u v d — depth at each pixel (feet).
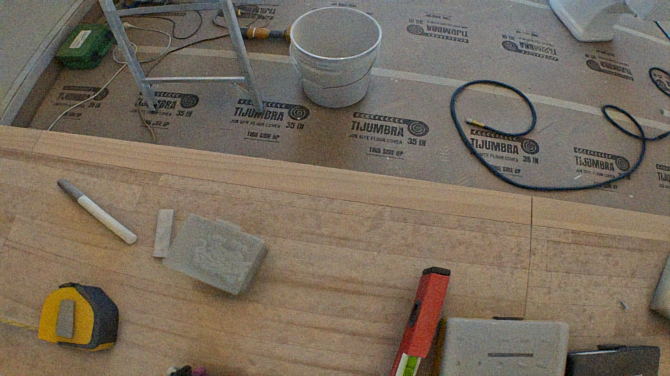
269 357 1.089
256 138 4.750
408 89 5.064
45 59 4.916
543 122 4.882
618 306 1.131
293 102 4.969
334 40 4.689
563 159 4.652
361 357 1.091
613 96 5.116
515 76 5.202
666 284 1.101
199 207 1.289
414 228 1.261
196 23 5.632
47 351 1.057
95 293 1.088
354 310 1.153
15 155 1.376
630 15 6.031
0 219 1.256
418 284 1.185
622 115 4.971
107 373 1.042
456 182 4.515
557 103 5.020
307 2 5.801
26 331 1.081
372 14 5.680
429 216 1.278
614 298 1.144
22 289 1.145
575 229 1.254
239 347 1.100
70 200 1.294
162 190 1.313
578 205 1.291
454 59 5.305
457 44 5.434
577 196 4.439
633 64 5.437
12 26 4.057
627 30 5.814
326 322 1.137
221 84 5.102
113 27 3.492
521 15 5.786
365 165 4.602
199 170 1.345
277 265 1.210
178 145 4.714
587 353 0.985
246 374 1.065
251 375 1.064
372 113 4.901
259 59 5.280
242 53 3.894
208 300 1.160
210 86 5.091
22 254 1.201
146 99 4.660
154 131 4.803
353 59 3.855
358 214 1.281
